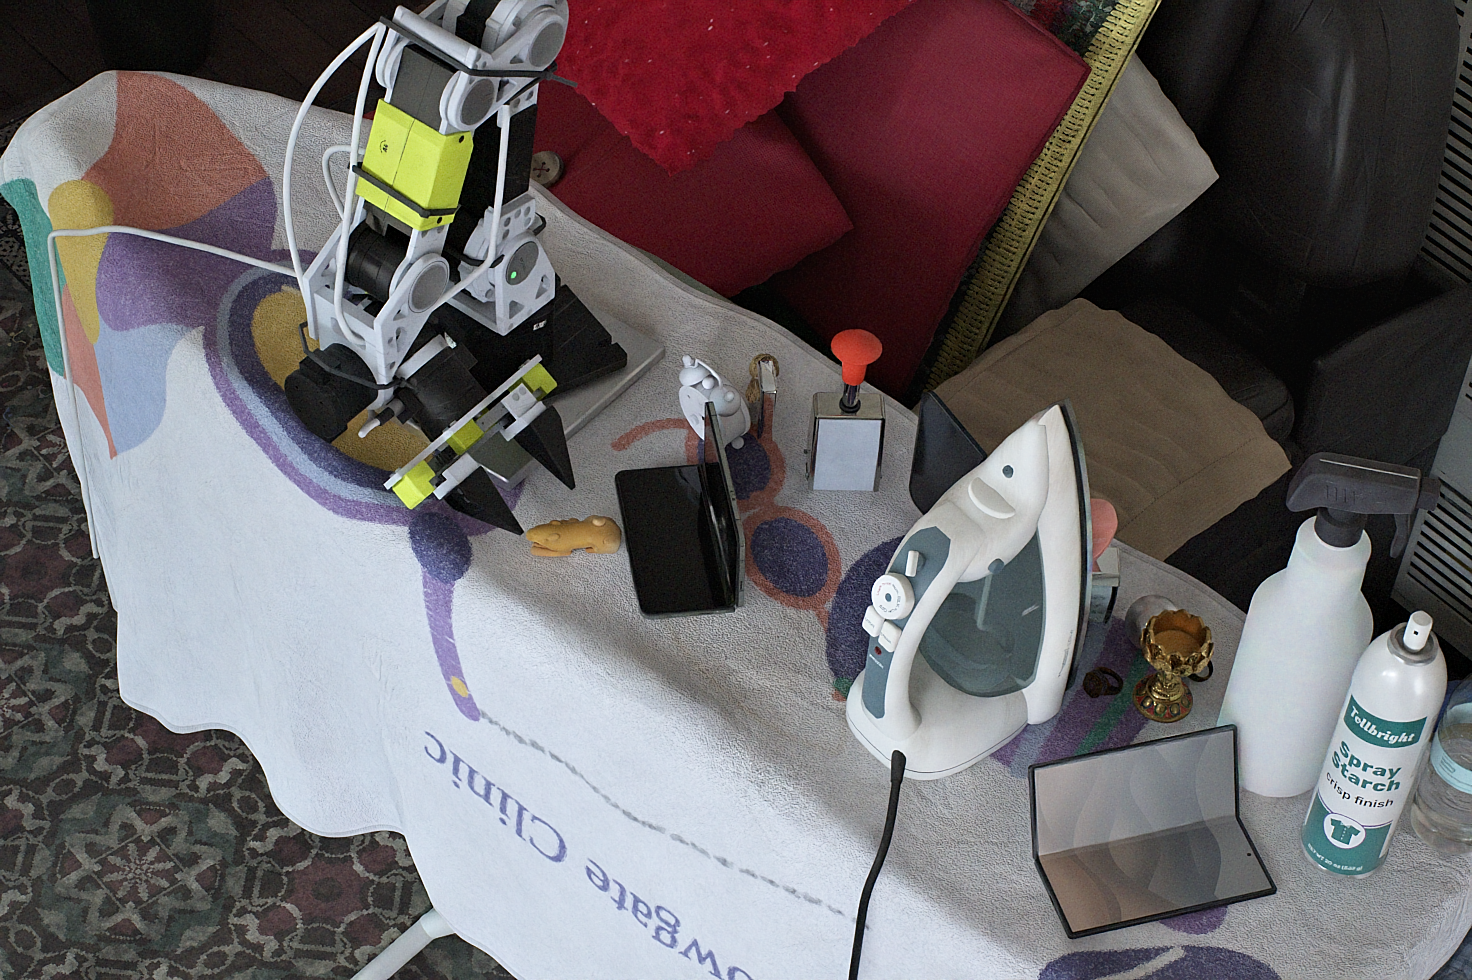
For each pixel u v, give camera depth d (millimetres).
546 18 2081
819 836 2041
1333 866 2029
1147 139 2659
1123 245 2725
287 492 2290
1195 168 2640
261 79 4021
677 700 2111
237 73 4029
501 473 2255
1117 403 2540
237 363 2333
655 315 2402
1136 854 2037
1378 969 1978
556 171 2666
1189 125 2721
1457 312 2816
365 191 2122
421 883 3095
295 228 2460
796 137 2668
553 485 2266
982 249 2695
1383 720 1910
